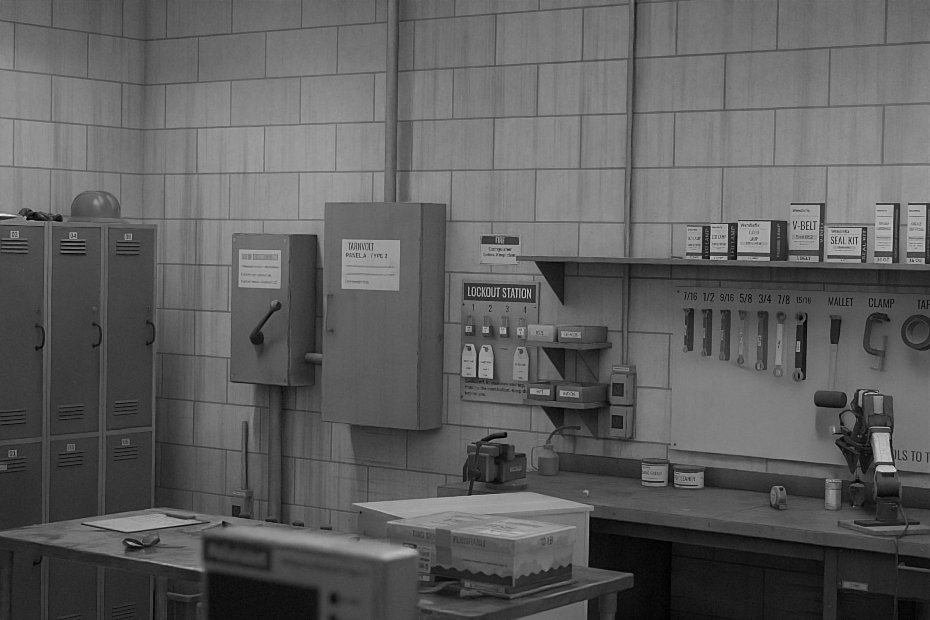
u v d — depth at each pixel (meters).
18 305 7.152
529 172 7.006
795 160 6.336
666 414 6.663
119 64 8.133
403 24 7.361
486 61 7.118
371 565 1.781
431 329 7.199
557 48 6.918
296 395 7.743
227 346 7.980
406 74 7.356
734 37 6.469
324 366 7.424
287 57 7.738
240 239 7.686
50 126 7.827
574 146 6.881
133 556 4.872
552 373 6.960
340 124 7.569
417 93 7.324
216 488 8.036
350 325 7.338
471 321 7.172
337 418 7.388
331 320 7.397
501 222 7.089
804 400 6.317
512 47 7.043
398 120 7.385
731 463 6.507
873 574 5.487
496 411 7.120
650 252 6.691
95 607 7.535
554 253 6.944
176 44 8.133
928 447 6.051
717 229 6.315
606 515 5.999
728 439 6.497
